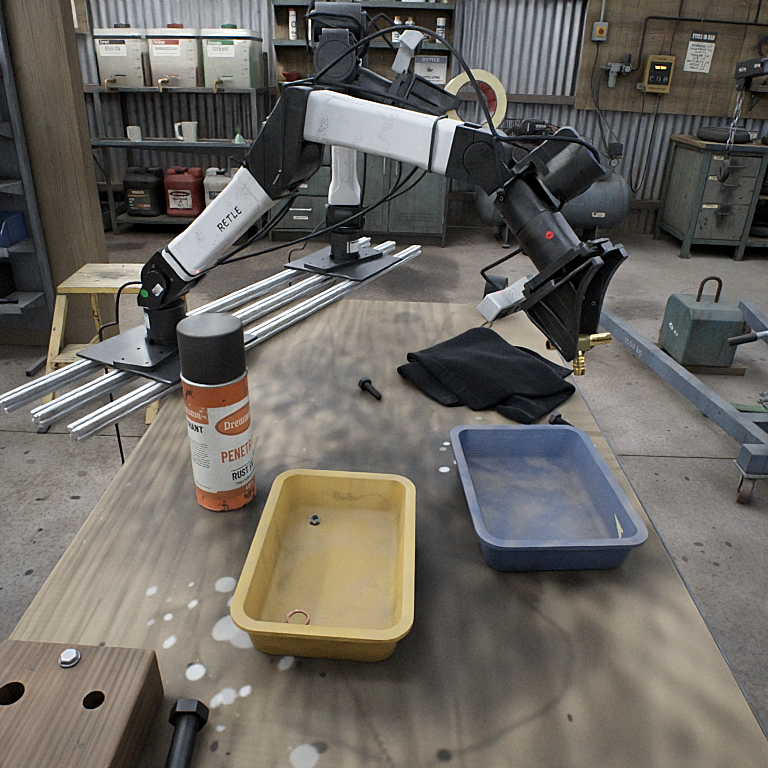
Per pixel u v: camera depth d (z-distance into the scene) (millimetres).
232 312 1190
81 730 386
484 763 426
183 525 641
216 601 552
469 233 5458
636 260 4844
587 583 582
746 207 4766
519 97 5085
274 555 587
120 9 4960
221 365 591
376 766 422
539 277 706
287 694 470
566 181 683
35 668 425
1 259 2880
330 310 1213
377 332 1120
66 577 570
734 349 2942
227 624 529
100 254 2917
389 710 461
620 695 475
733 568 1818
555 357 1044
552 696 474
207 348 580
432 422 842
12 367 2883
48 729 385
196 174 5117
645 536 576
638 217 5592
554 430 748
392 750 433
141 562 591
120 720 393
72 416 2502
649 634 529
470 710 462
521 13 4901
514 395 876
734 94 4994
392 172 4732
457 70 5113
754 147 4538
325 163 4730
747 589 1742
